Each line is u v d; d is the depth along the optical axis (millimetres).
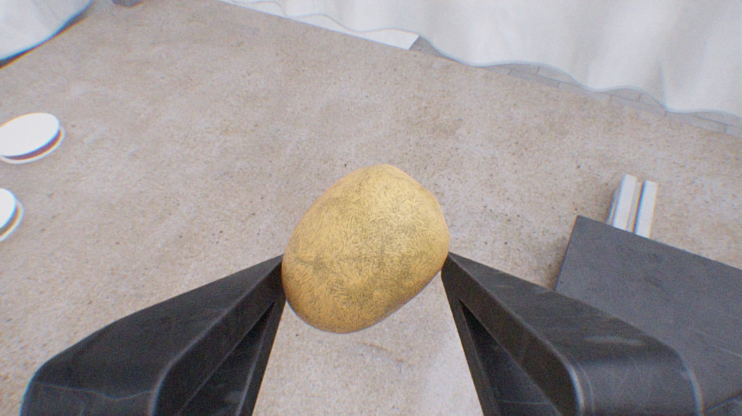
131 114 550
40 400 67
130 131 531
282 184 476
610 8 489
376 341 368
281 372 354
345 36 650
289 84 582
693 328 332
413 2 614
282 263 124
